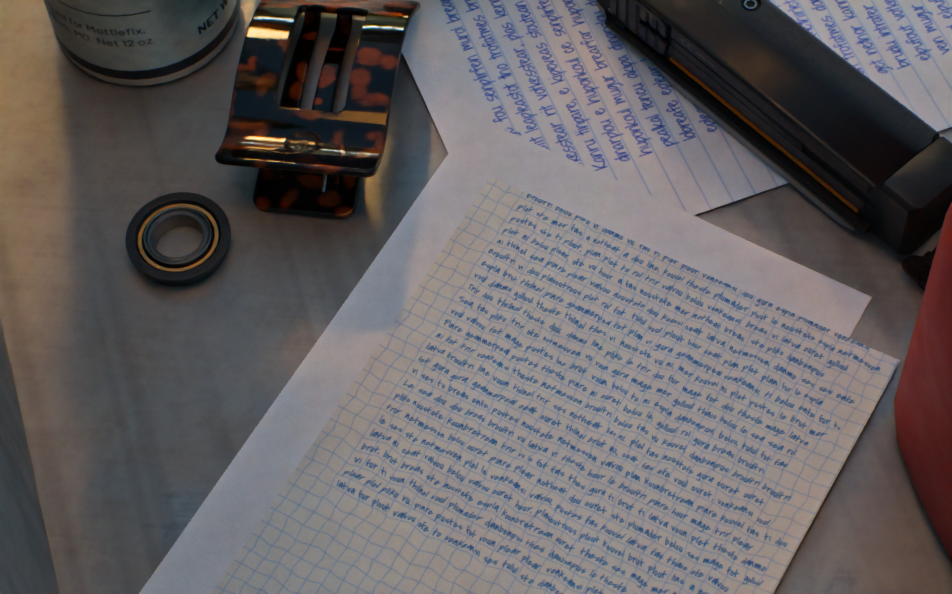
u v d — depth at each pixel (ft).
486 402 2.127
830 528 2.050
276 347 2.173
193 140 2.311
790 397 2.120
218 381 2.154
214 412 2.136
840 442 2.088
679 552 2.036
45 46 2.385
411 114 2.320
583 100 2.318
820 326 2.161
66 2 2.236
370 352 2.164
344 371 2.154
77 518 2.079
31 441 2.124
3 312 2.204
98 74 2.343
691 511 2.058
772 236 2.225
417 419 2.120
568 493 2.072
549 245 2.217
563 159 2.276
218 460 2.108
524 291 2.191
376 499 2.076
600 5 2.351
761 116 2.223
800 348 2.149
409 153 2.293
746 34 2.226
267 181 2.262
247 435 2.121
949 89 2.312
